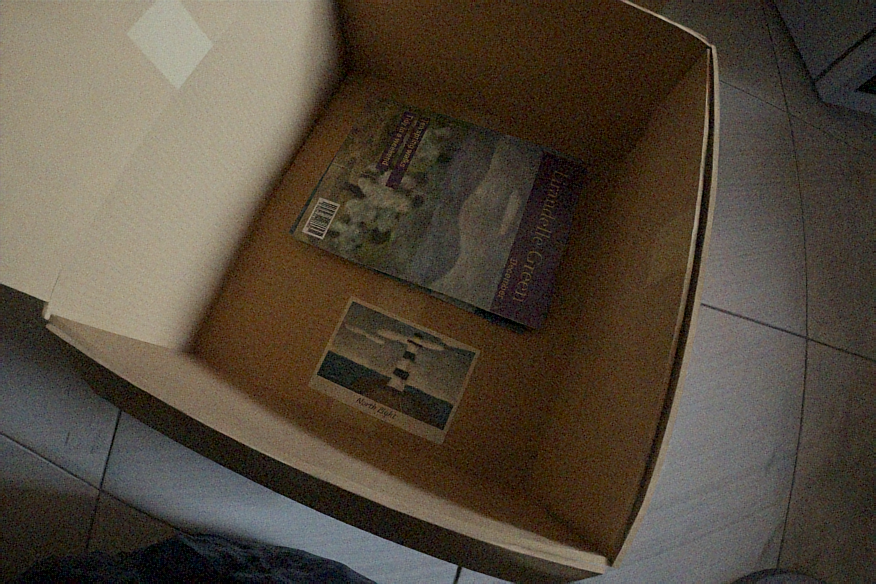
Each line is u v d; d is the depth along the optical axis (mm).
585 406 319
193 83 287
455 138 490
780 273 489
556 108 473
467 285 441
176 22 246
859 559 385
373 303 448
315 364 428
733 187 521
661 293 270
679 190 292
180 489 390
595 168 507
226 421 218
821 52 558
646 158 384
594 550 212
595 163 509
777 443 426
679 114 335
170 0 235
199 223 368
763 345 460
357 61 513
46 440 390
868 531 394
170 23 242
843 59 518
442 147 486
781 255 497
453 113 519
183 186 328
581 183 481
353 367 428
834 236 513
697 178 270
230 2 280
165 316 359
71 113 203
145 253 308
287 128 452
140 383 214
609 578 383
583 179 482
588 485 261
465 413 421
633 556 390
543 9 356
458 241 454
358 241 449
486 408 423
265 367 424
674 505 406
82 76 201
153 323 343
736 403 439
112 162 241
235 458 252
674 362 237
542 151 491
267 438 224
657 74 369
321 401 418
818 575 379
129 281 298
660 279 278
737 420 433
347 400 419
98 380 252
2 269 188
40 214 203
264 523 387
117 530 370
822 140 566
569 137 508
